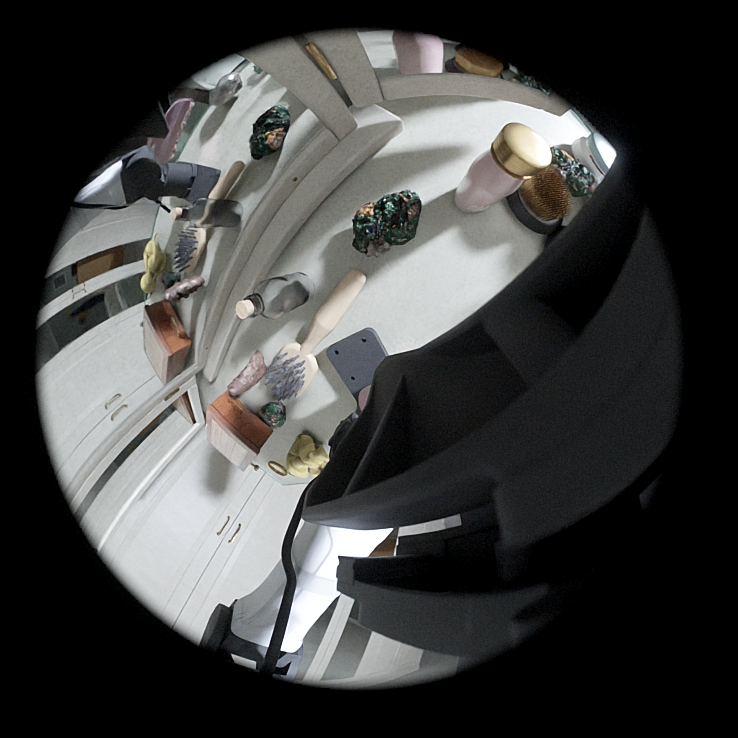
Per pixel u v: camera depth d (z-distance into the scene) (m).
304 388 0.287
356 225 0.156
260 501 0.890
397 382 0.072
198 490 0.659
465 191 0.102
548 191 0.074
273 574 0.091
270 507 0.909
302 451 0.353
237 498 0.801
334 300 0.199
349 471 0.055
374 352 0.228
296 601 0.064
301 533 0.120
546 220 0.098
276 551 0.734
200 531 0.519
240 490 0.844
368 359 0.235
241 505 0.791
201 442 0.830
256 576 0.537
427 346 0.053
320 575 0.083
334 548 0.097
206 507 0.635
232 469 0.886
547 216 0.097
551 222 0.099
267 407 0.304
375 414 0.075
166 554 0.278
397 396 0.058
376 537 0.110
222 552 0.522
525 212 0.108
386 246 0.156
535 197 0.083
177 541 0.381
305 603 0.065
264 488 0.961
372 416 0.077
